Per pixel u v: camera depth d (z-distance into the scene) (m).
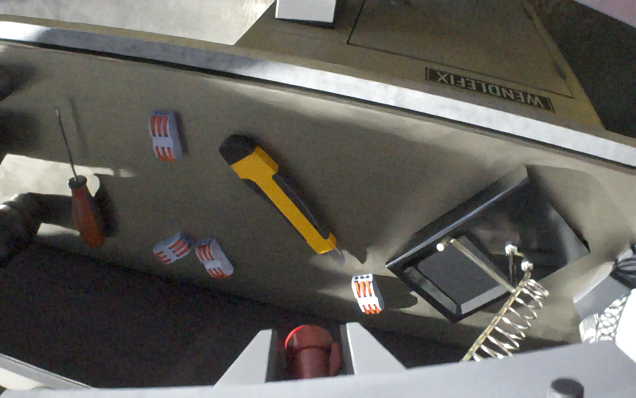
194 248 0.461
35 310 0.446
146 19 1.197
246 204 0.418
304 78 0.347
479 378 0.087
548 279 0.412
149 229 0.457
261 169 0.376
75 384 0.400
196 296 0.493
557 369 0.086
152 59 0.362
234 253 0.455
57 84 0.376
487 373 0.088
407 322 0.473
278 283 0.470
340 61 0.583
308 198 0.403
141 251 0.477
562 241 0.362
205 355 0.443
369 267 0.437
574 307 0.427
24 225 0.434
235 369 0.131
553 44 0.783
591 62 1.073
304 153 0.378
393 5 0.788
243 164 0.376
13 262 0.484
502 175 0.360
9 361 0.403
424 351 0.481
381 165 0.373
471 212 0.363
